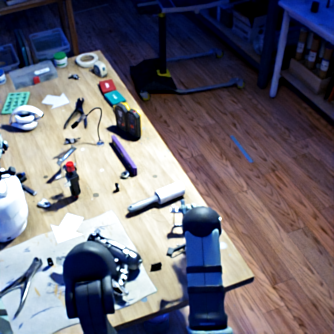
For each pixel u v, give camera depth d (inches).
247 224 102.02
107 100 82.56
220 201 107.70
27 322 53.22
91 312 25.31
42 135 77.95
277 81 129.37
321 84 116.41
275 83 129.68
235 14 141.66
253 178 111.75
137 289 54.75
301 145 118.18
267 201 106.09
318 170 111.24
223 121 128.50
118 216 63.28
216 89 139.80
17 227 60.69
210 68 148.49
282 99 132.86
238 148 119.95
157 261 57.33
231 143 121.63
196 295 36.49
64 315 53.35
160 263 56.19
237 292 90.37
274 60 134.58
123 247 55.98
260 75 135.37
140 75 141.45
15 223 59.98
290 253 95.34
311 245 96.12
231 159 117.31
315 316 84.79
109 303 25.38
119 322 52.01
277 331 83.66
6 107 84.34
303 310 85.96
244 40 143.52
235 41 143.91
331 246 95.34
